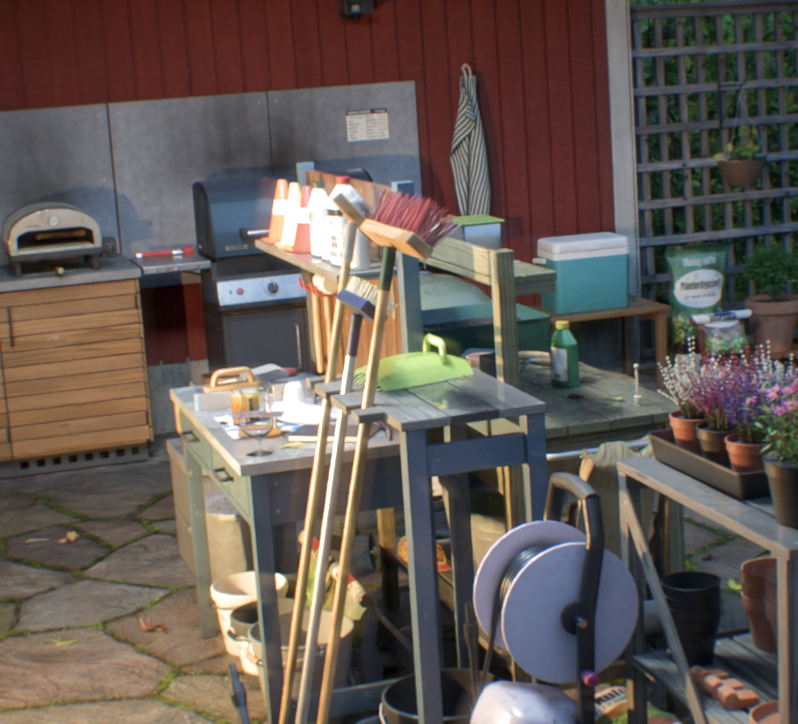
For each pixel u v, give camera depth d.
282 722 4.091
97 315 7.202
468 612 3.513
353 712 4.240
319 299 4.865
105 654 5.035
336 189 4.206
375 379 3.665
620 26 8.409
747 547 5.663
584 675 3.236
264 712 4.509
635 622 3.345
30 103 7.592
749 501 3.020
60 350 7.178
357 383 3.928
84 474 7.300
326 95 7.991
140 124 7.742
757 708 3.018
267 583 4.099
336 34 7.978
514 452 3.599
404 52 8.095
